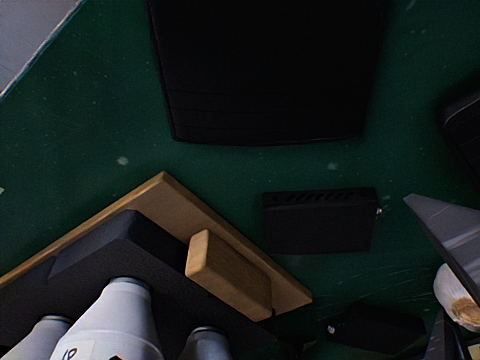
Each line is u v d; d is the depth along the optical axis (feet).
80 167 0.759
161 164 0.751
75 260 0.796
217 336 0.929
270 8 0.538
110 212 0.800
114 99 0.659
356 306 1.036
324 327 1.151
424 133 0.694
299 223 0.793
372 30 0.556
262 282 0.893
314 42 0.568
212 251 0.794
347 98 0.630
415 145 0.712
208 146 0.720
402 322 1.064
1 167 0.763
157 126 0.693
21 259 0.956
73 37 0.590
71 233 0.865
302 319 1.124
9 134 0.710
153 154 0.735
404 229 0.862
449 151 0.719
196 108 0.646
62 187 0.795
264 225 0.862
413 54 0.599
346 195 0.772
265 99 0.633
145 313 0.763
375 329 1.064
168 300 0.877
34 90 0.650
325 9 0.538
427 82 0.629
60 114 0.680
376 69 0.616
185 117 0.661
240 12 0.542
